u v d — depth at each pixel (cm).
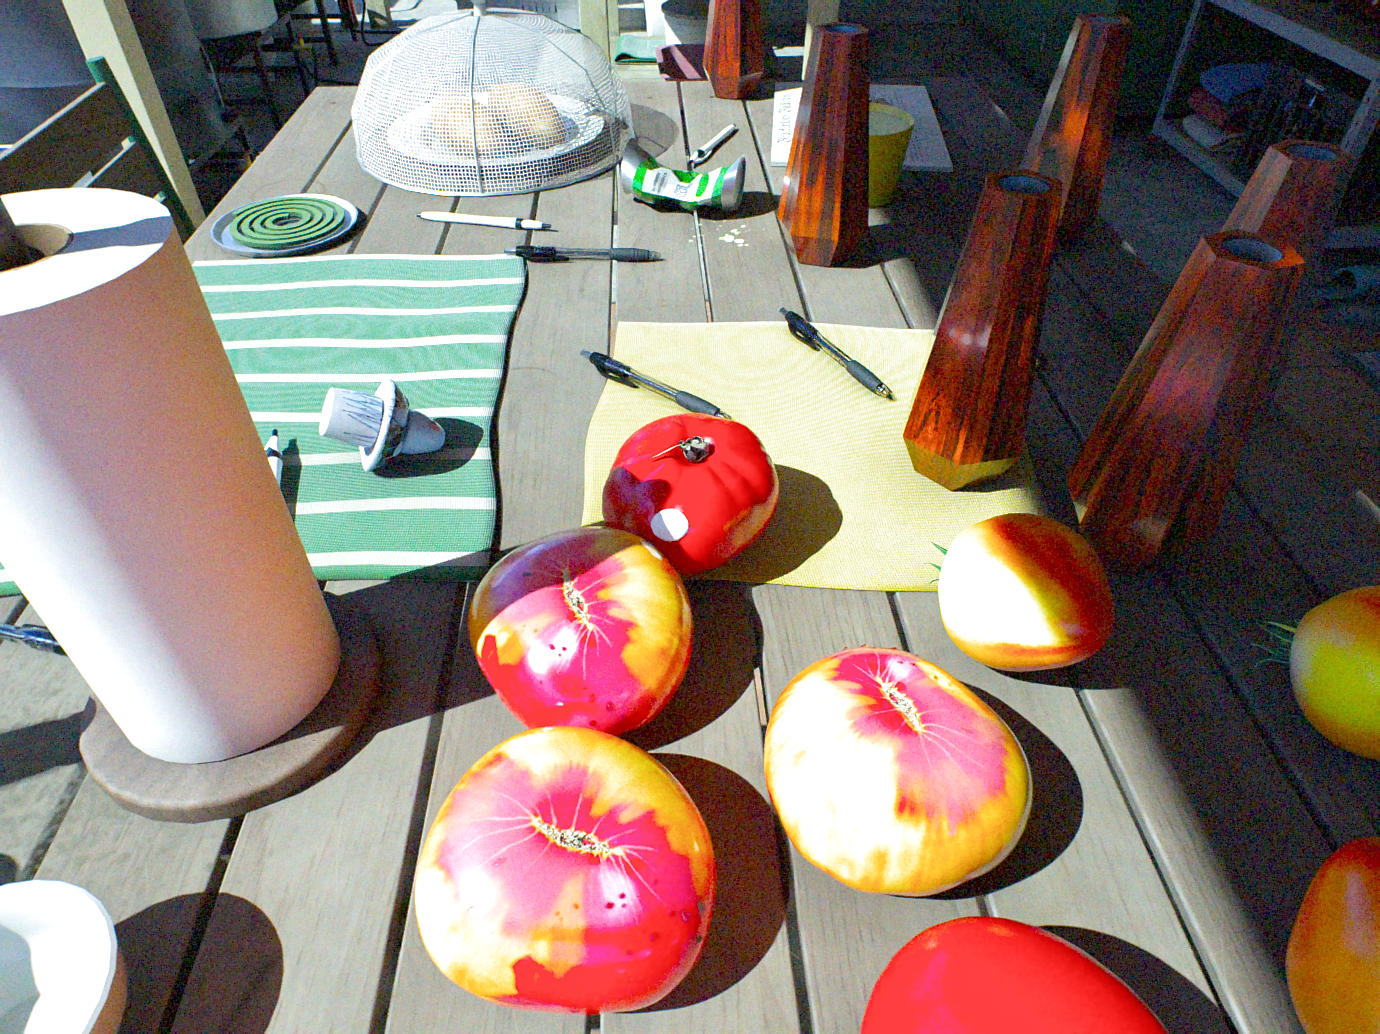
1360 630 39.9
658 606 42.7
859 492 57.7
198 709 38.7
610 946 31.5
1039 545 42.6
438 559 52.6
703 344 71.2
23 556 32.3
